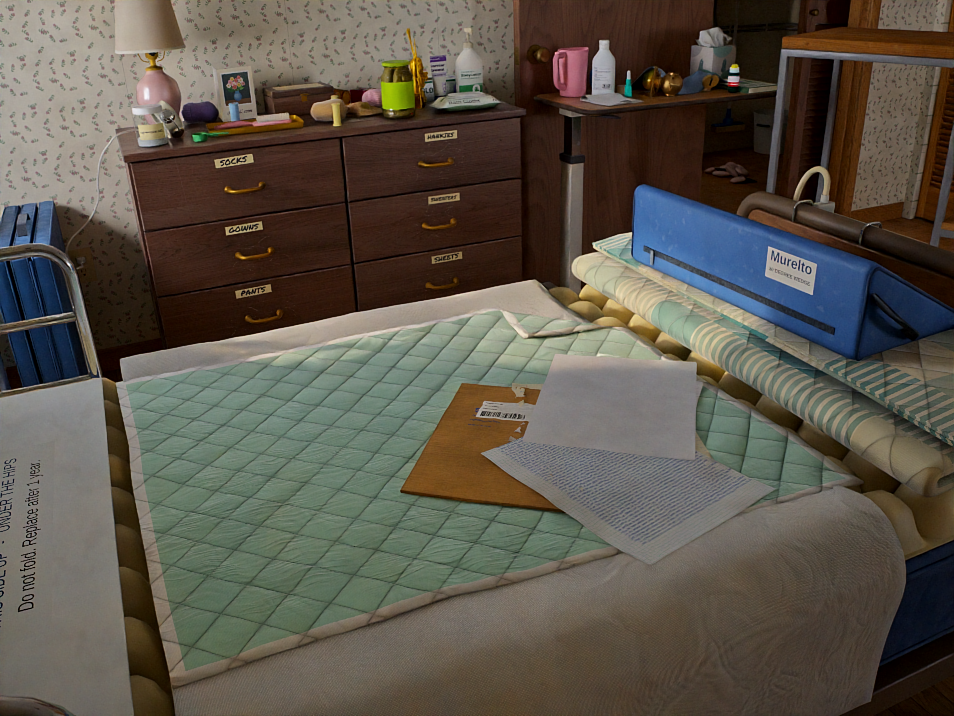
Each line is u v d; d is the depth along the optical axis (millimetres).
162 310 2401
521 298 1527
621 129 3172
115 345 2844
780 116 2743
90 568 882
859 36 2628
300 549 902
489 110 2612
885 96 3841
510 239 2780
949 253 1353
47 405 1221
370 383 1250
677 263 1389
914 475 944
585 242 3274
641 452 1047
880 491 974
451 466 1030
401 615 807
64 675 746
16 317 2086
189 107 2560
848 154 3881
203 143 2291
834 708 949
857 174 3955
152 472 1044
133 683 745
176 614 812
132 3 2279
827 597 851
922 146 3995
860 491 1032
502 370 1276
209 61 2624
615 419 1120
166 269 2361
